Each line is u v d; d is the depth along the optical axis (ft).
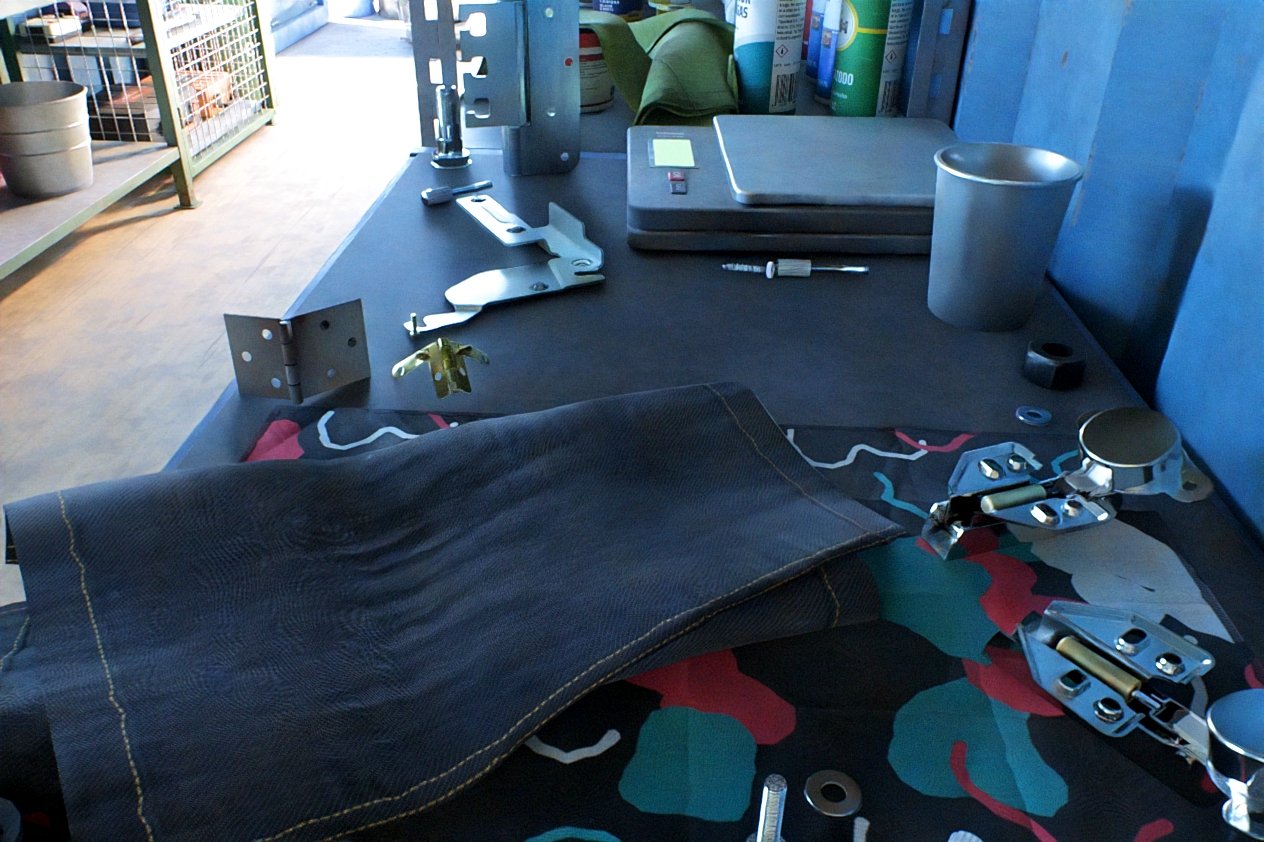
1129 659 1.009
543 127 2.476
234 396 1.557
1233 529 1.313
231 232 10.338
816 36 3.645
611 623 1.018
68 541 1.100
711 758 0.971
